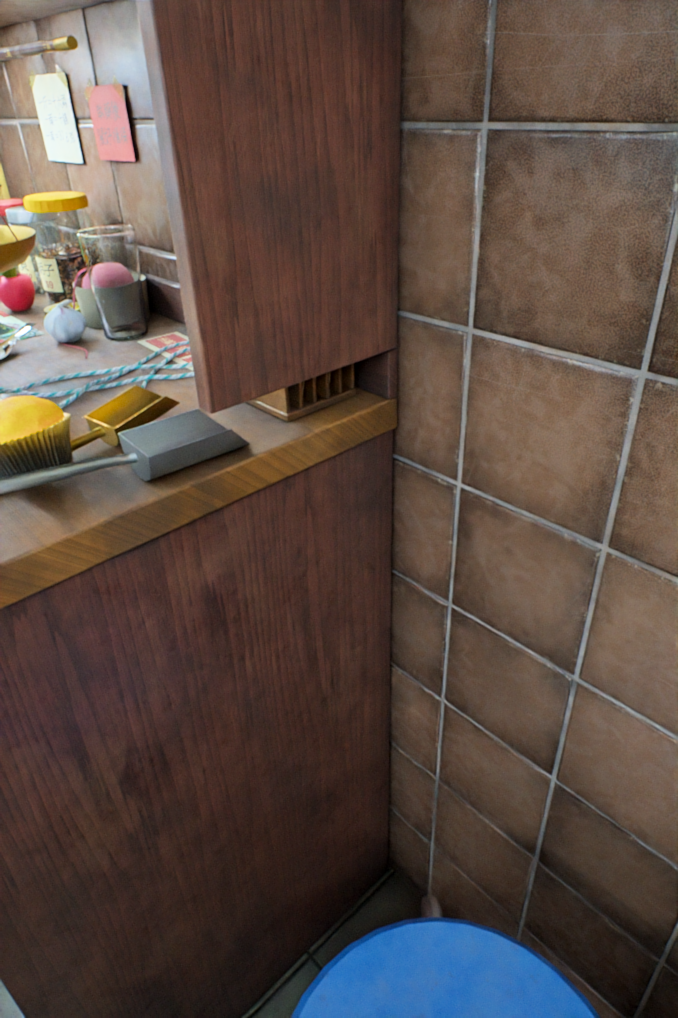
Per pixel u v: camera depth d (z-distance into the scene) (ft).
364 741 2.938
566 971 2.783
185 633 1.942
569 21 1.393
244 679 2.206
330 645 2.478
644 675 1.899
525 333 1.757
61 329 2.692
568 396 1.736
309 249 1.722
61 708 1.735
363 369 2.195
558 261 1.613
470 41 1.565
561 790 2.361
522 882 2.770
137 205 2.969
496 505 2.070
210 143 1.435
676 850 2.066
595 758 2.173
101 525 1.598
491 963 1.965
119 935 2.255
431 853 3.282
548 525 1.956
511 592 2.165
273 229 1.625
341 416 2.066
